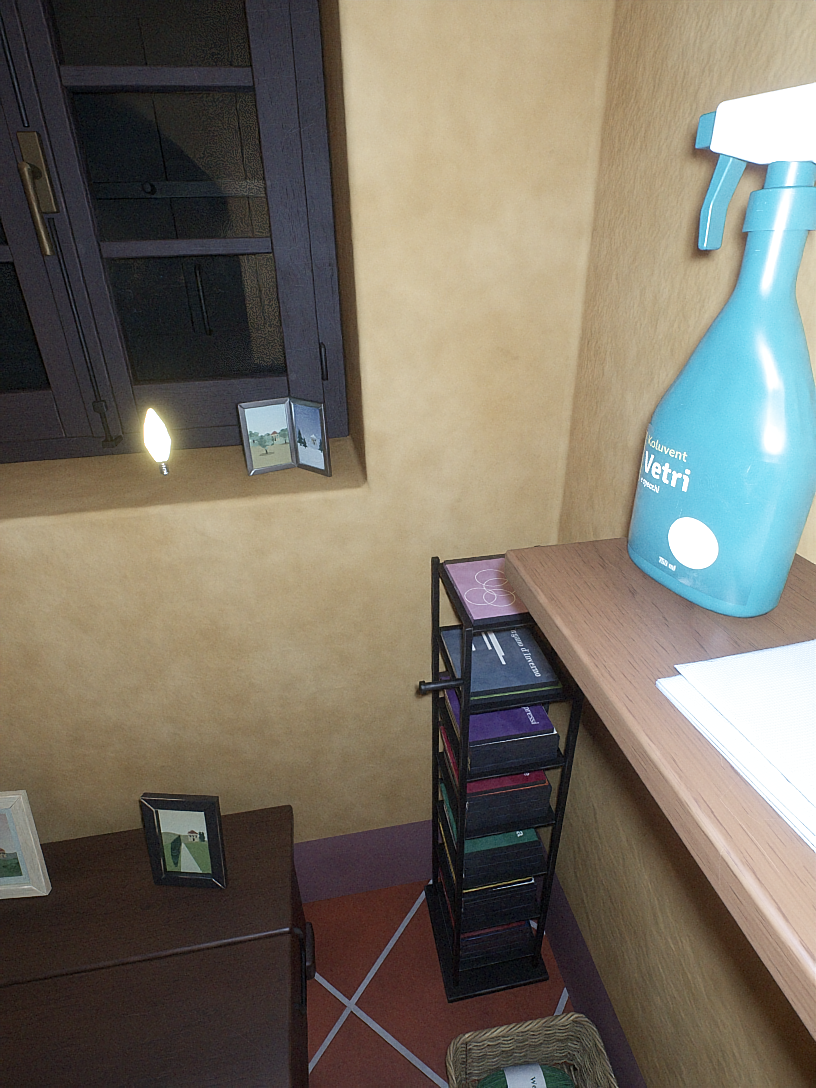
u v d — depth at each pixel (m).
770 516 0.296
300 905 0.986
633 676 0.289
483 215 0.620
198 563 0.747
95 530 0.702
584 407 0.703
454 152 0.588
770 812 0.216
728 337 0.294
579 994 0.918
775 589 0.320
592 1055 0.822
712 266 0.459
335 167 0.727
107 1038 0.616
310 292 0.834
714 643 0.312
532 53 0.560
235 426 0.919
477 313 0.667
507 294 0.663
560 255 0.654
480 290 0.655
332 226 0.814
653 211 0.526
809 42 0.350
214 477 0.797
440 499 0.770
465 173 0.598
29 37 0.651
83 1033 0.620
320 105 0.746
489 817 0.799
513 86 0.570
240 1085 0.578
